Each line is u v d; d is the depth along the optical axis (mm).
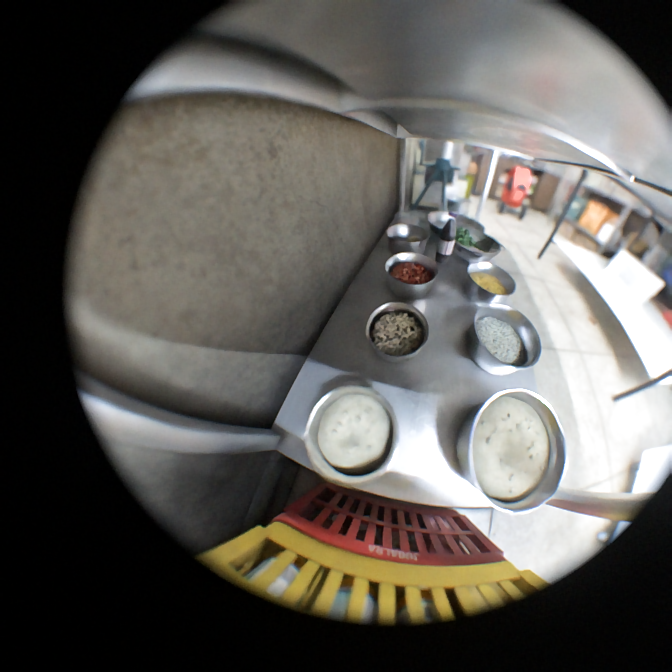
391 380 351
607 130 56
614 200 1029
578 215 1495
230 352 189
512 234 1538
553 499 108
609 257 1212
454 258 738
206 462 107
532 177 2628
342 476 177
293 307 336
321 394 317
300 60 80
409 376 359
